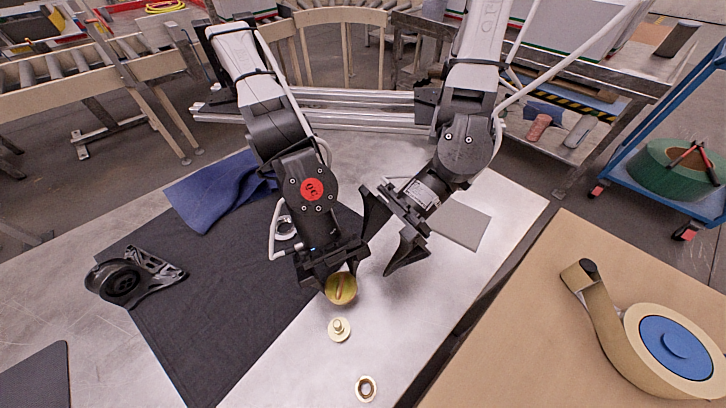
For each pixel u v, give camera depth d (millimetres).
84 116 2357
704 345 319
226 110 708
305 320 397
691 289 417
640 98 1113
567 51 1274
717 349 316
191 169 1868
